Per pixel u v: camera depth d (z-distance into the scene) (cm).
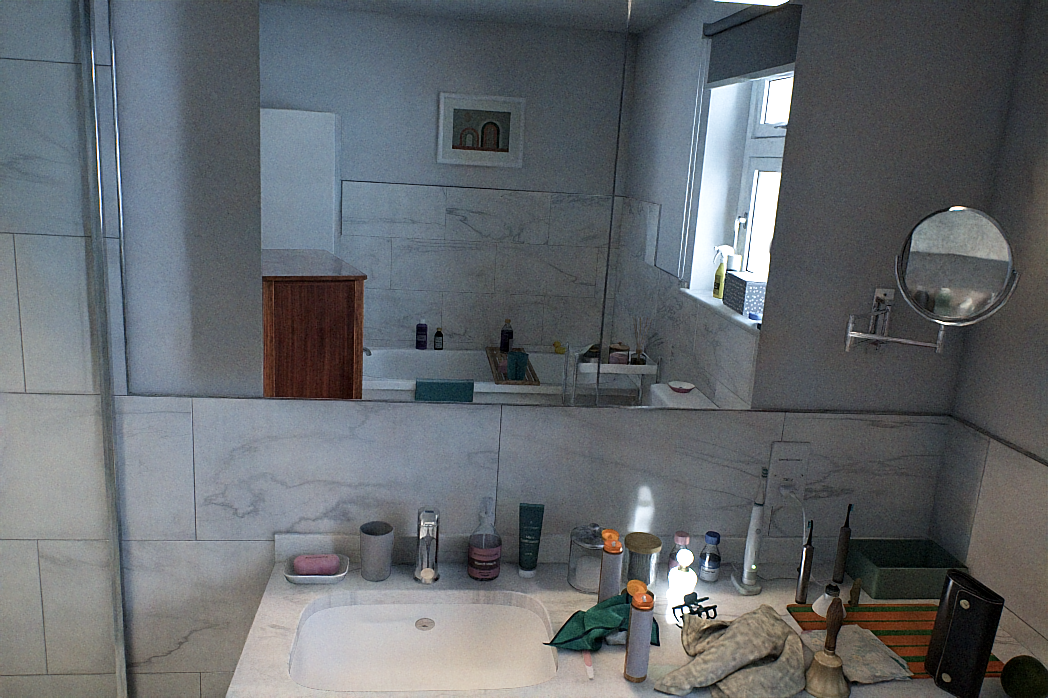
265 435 159.4
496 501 168.1
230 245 151.4
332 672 154.7
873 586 163.6
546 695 128.6
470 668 159.4
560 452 167.0
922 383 173.5
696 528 174.4
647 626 130.7
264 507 162.7
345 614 156.2
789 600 161.8
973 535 166.0
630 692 130.6
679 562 164.4
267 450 160.1
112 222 147.3
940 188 164.0
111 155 144.7
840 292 166.8
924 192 163.8
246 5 142.5
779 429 171.2
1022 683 131.5
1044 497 147.6
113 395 153.6
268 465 160.8
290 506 163.3
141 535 161.3
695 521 173.9
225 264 152.1
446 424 162.9
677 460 170.2
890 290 167.1
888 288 167.7
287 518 163.8
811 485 175.0
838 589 156.3
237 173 148.7
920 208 164.5
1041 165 152.4
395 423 161.7
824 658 133.1
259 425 158.8
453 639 159.8
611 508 171.1
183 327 153.9
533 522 162.7
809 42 154.5
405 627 158.4
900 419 173.8
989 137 162.7
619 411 166.3
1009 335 159.2
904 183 162.9
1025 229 155.9
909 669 140.7
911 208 164.3
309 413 159.3
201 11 141.9
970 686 132.7
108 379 151.7
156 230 149.4
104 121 143.3
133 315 152.4
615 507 171.1
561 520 170.5
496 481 166.9
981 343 167.1
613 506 171.0
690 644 143.9
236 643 168.8
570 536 160.4
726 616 154.6
